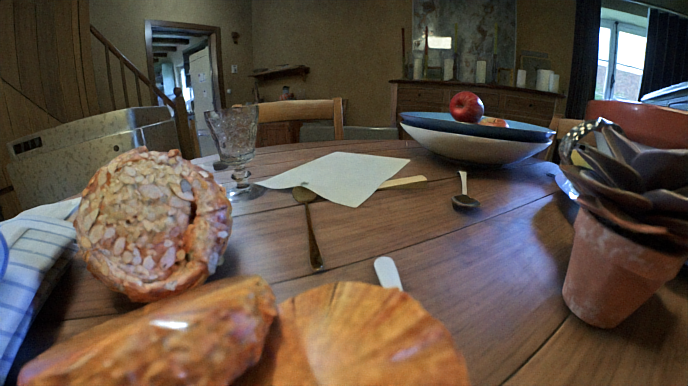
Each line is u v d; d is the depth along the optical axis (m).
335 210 0.320
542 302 0.154
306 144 0.774
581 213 0.134
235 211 0.319
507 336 0.133
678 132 0.116
